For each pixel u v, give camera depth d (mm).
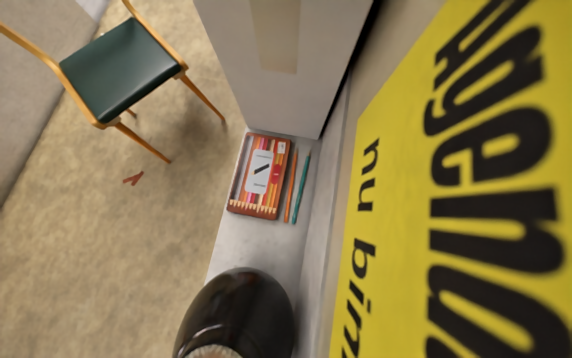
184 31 1306
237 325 190
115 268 952
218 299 216
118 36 737
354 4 156
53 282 940
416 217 71
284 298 256
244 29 197
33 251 976
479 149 51
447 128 64
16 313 910
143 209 1020
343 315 124
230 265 367
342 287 135
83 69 700
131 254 967
